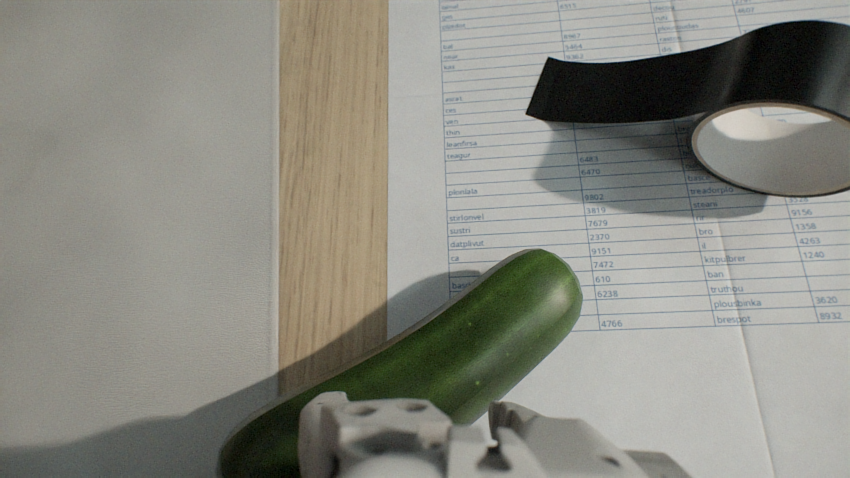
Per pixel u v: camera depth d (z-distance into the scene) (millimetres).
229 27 302
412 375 187
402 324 239
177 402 234
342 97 283
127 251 261
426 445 90
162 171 274
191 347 242
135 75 297
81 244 265
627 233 243
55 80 301
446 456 76
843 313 222
